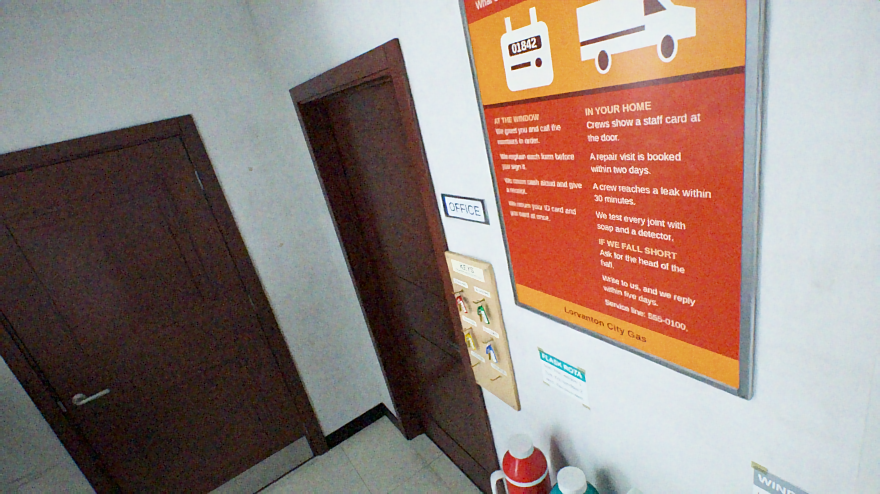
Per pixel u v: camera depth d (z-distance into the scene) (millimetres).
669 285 721
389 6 1097
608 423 1006
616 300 829
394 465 2481
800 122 505
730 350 675
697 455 823
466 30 882
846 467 608
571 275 906
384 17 1135
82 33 1755
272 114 2196
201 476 2318
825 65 469
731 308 648
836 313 548
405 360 2437
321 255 2468
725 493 802
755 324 638
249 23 2069
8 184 1716
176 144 1996
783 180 541
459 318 1407
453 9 911
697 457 825
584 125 740
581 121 742
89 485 2049
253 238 2252
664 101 614
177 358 2158
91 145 1820
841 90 466
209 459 2325
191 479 2292
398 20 1088
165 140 1971
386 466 2487
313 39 1564
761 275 605
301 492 2453
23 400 1860
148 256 2010
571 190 818
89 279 1905
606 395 975
